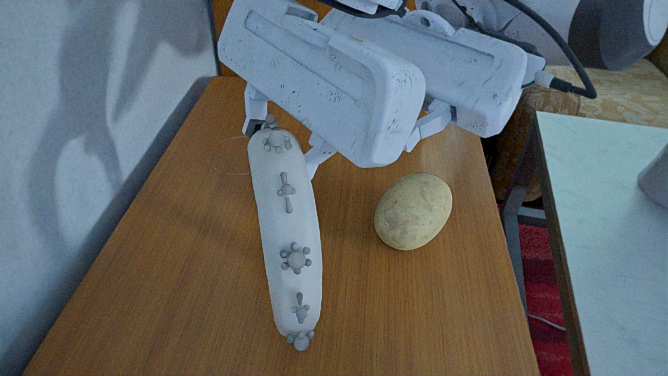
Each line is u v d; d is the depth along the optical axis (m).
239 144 0.612
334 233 0.493
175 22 0.665
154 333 0.396
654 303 0.654
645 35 0.404
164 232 0.486
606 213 0.795
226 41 0.401
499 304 0.430
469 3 0.401
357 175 0.570
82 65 0.459
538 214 1.208
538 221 1.207
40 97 0.403
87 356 0.378
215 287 0.435
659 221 0.784
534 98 1.166
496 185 1.378
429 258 0.471
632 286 0.676
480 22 0.414
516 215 1.202
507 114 0.366
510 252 1.103
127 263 0.453
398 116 0.306
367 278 0.449
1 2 0.353
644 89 1.471
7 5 0.359
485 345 0.398
